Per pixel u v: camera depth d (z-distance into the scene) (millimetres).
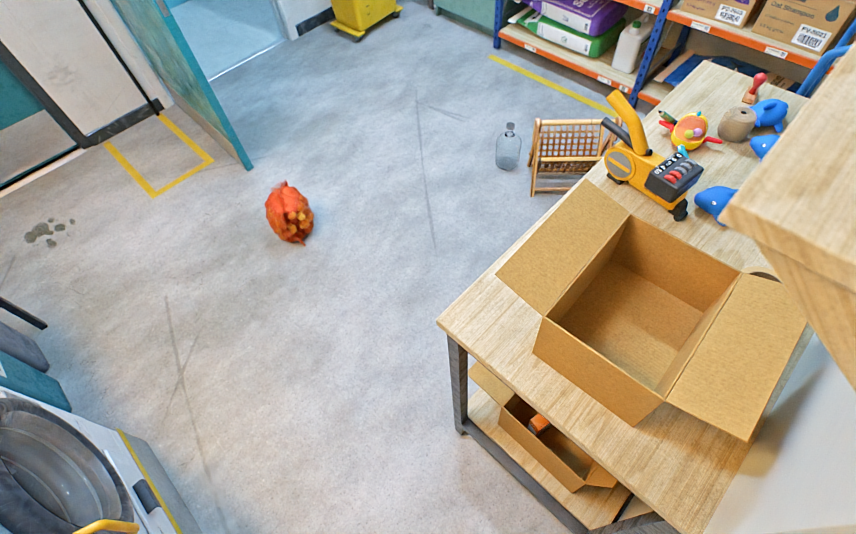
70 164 2668
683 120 1177
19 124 2476
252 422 1752
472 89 2855
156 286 2139
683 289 923
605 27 2603
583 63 2727
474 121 2681
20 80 2342
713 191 1045
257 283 2116
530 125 2632
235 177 2527
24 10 2201
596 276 991
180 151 2678
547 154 2297
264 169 2550
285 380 1840
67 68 2447
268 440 1710
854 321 322
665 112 1190
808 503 515
